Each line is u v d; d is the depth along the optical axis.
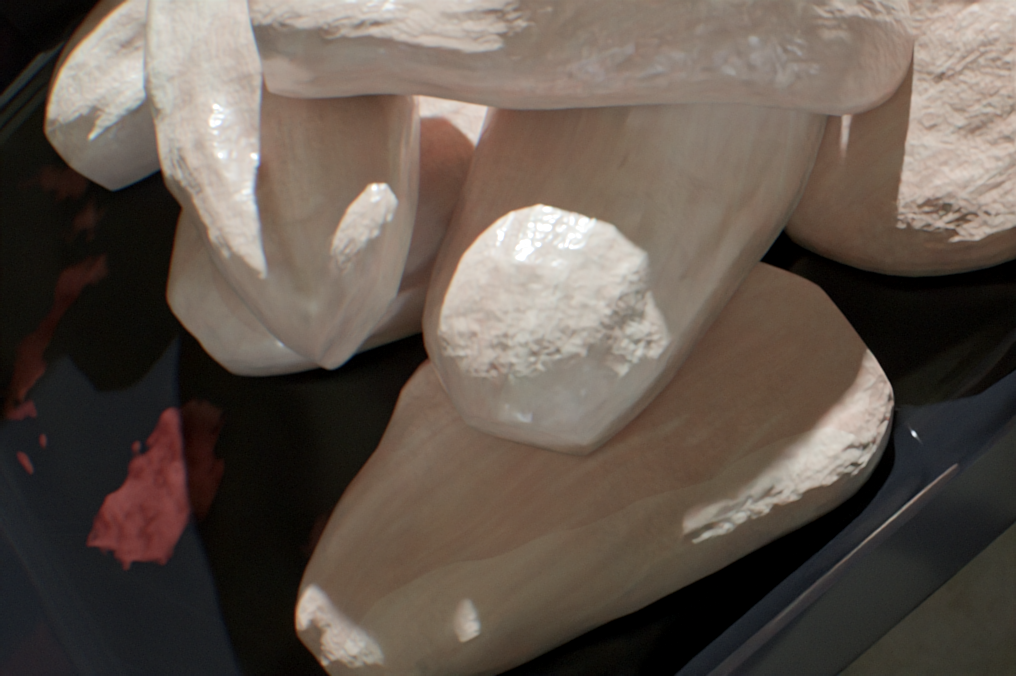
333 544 0.298
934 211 0.324
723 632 0.317
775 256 0.343
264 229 0.278
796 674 0.266
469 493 0.304
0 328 0.335
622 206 0.289
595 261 0.282
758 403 0.315
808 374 0.320
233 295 0.304
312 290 0.273
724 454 0.311
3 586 0.305
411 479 0.300
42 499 0.328
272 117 0.285
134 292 0.338
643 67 0.281
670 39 0.279
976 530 0.272
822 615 0.268
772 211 0.315
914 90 0.325
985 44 0.322
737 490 0.311
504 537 0.298
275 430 0.333
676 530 0.307
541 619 0.301
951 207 0.324
